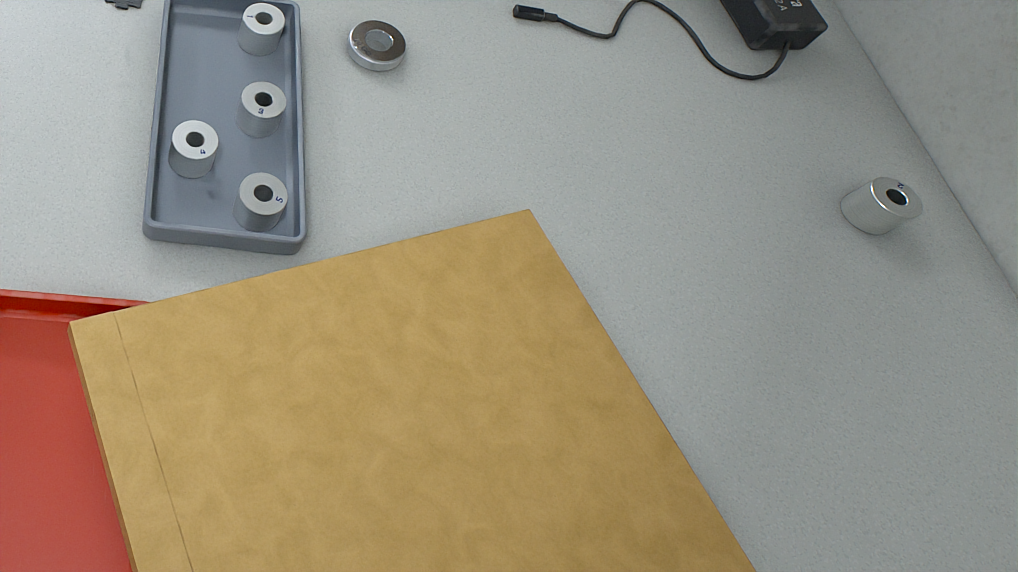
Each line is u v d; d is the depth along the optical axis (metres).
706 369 0.463
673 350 0.469
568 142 0.549
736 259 0.503
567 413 0.424
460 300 0.452
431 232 0.506
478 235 0.478
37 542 0.398
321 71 0.576
